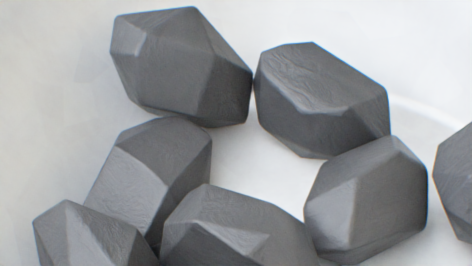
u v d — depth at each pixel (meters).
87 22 0.433
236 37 0.455
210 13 0.451
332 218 0.382
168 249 0.380
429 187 0.422
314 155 0.429
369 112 0.420
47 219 0.376
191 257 0.375
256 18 0.454
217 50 0.415
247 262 0.362
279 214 0.372
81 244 0.362
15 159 0.407
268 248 0.362
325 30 0.455
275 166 0.435
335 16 0.453
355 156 0.406
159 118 0.423
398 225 0.385
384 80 0.454
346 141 0.422
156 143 0.403
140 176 0.390
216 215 0.368
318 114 0.415
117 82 0.441
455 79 0.441
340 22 0.453
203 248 0.369
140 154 0.395
